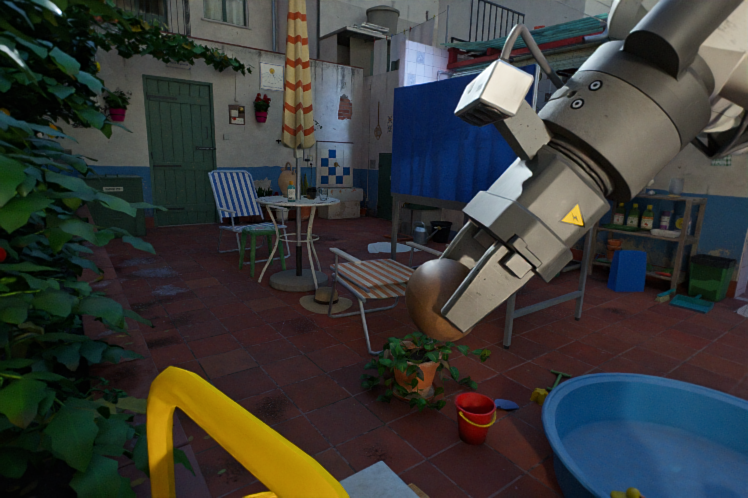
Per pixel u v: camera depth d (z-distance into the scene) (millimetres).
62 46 2114
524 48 5011
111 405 814
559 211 263
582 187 260
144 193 5790
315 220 7035
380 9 8534
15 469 608
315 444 1596
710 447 1643
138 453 684
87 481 540
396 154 3027
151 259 4205
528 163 297
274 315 2853
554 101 284
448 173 2640
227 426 119
